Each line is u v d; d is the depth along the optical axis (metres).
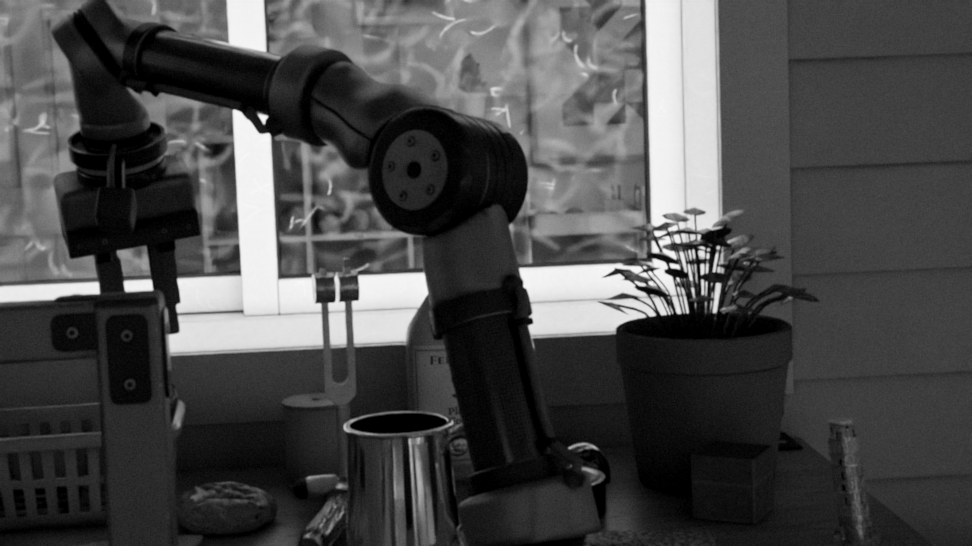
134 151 1.068
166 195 1.099
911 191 1.657
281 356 1.622
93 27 1.037
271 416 1.627
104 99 1.056
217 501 1.365
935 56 1.646
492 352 0.855
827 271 1.655
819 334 1.664
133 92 1.080
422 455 1.187
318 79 0.931
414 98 0.901
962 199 1.662
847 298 1.664
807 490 1.441
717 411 1.409
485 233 0.869
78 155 1.072
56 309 0.747
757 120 1.633
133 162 1.071
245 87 0.966
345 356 1.626
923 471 1.686
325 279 1.394
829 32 1.631
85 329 0.747
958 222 1.663
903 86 1.645
